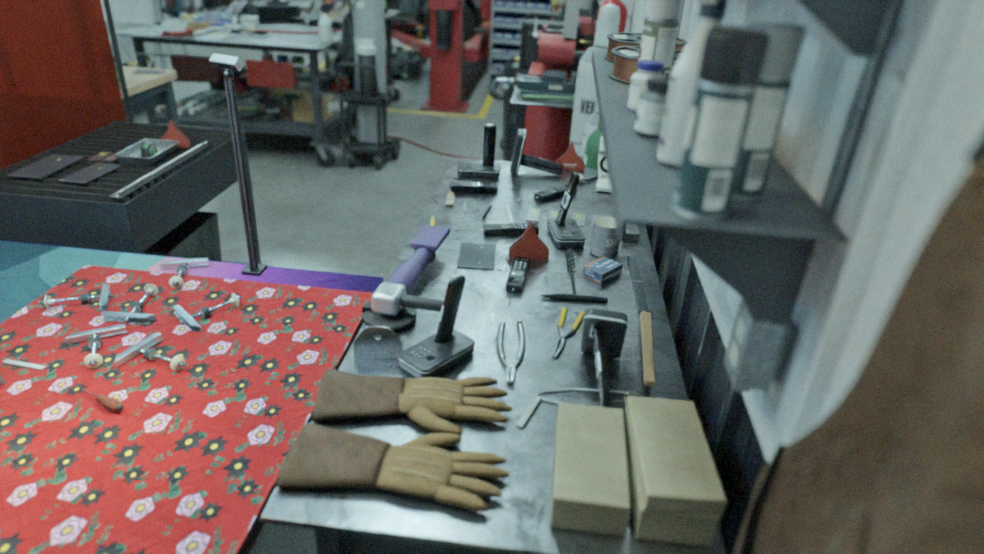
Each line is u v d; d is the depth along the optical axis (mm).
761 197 826
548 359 1400
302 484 1037
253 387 1567
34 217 2219
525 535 992
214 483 1299
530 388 1309
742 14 1314
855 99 754
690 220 752
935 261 474
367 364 1353
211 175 2698
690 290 1508
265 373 1616
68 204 2181
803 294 887
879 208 684
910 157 651
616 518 980
